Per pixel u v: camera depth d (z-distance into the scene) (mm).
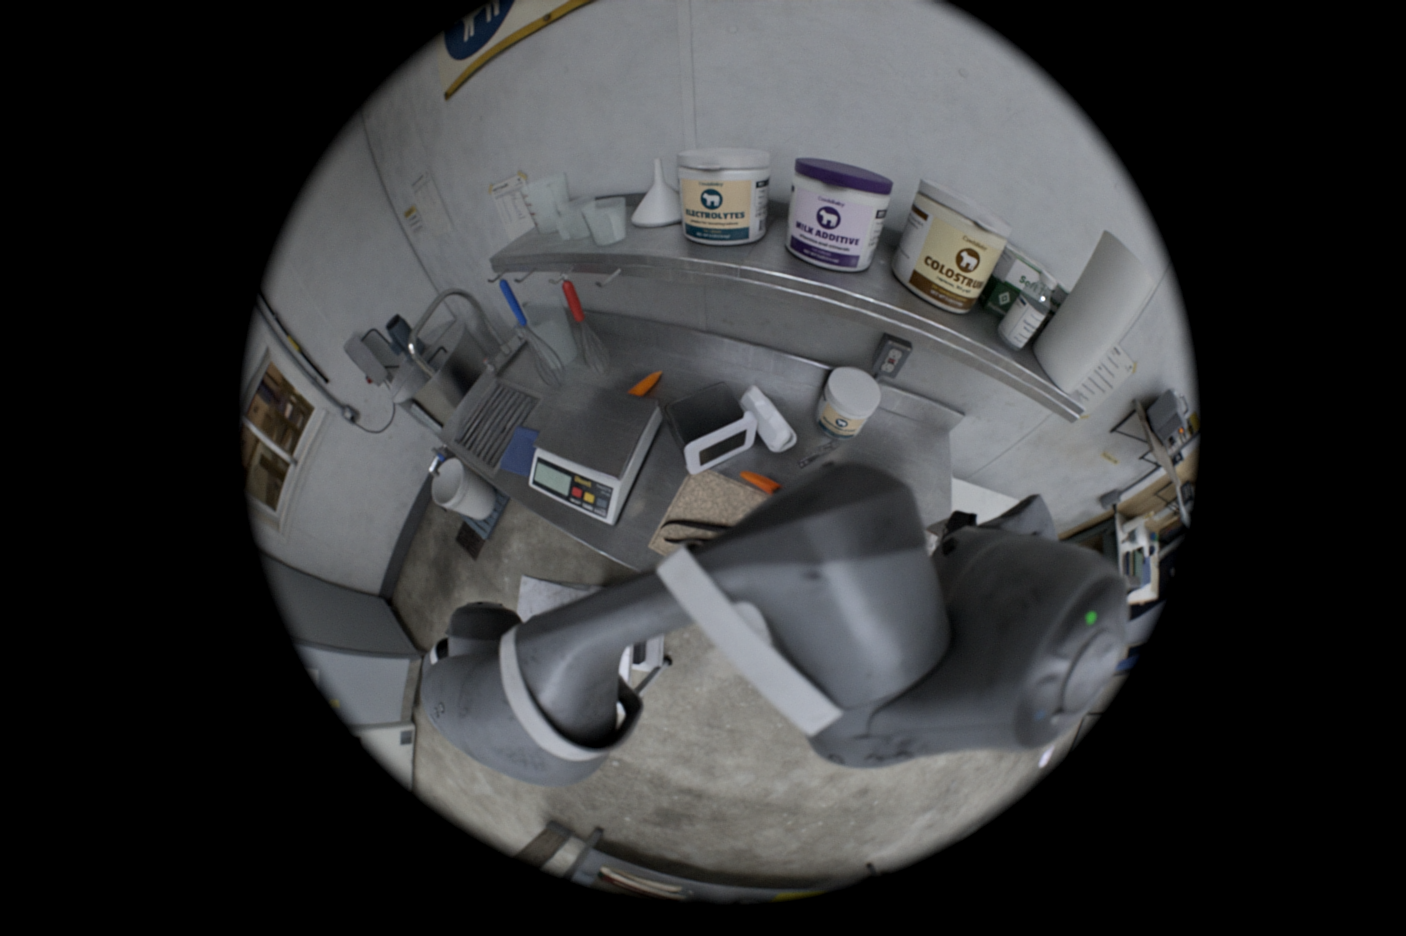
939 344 345
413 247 916
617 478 642
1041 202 208
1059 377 263
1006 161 199
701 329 900
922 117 230
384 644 604
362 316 752
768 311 756
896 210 409
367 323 804
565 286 477
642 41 217
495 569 1348
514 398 906
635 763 790
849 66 203
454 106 269
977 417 715
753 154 312
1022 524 130
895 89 207
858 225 313
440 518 1483
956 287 305
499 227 734
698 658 1165
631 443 689
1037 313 241
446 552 1357
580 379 936
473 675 102
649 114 379
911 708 60
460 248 866
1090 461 517
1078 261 224
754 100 319
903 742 53
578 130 420
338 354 647
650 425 752
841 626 91
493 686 92
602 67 271
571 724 91
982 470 884
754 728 938
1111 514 561
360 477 910
